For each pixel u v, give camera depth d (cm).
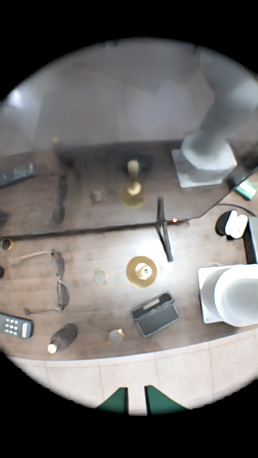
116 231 42.7
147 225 43.7
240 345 85.2
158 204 26.9
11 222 26.2
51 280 38.4
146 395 7.3
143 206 27.0
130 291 39.0
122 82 8.4
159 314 36.9
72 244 41.1
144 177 18.6
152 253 41.8
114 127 11.5
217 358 82.7
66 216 27.1
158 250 42.1
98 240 41.8
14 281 37.5
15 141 11.0
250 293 25.4
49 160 13.7
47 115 9.6
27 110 8.9
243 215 42.6
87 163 15.0
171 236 43.3
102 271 39.1
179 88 9.1
